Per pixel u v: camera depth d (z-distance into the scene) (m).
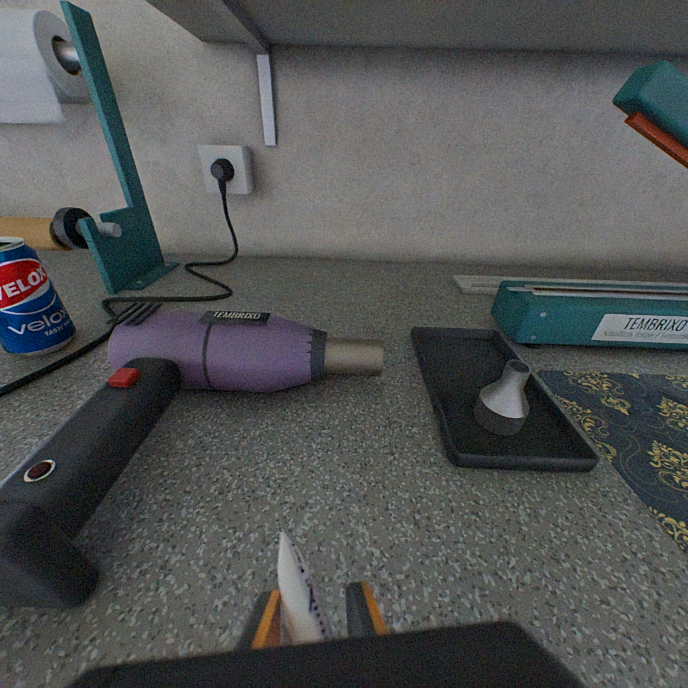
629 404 0.292
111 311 0.411
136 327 0.256
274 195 0.598
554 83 0.494
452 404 0.283
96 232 0.431
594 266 0.656
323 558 0.176
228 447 0.239
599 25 0.373
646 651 0.147
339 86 0.504
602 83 0.492
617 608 0.160
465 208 0.600
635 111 0.274
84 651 0.142
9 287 0.290
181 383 0.255
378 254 0.656
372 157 0.558
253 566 0.172
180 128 0.543
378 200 0.597
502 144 0.541
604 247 0.633
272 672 0.055
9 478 0.156
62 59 0.410
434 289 0.524
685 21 0.355
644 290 0.374
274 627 0.097
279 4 0.344
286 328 0.265
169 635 0.147
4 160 0.580
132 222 0.502
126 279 0.493
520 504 0.207
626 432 0.262
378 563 0.175
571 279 0.552
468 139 0.539
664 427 0.268
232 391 0.294
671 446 0.250
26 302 0.304
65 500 0.153
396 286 0.531
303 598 0.101
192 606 0.156
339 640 0.062
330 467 0.227
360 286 0.527
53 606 0.148
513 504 0.206
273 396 0.289
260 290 0.501
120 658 0.140
